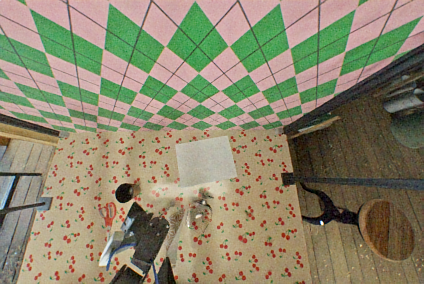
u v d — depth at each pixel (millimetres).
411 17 151
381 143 1528
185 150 568
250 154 568
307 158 1454
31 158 1398
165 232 291
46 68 223
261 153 570
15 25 153
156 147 571
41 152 1422
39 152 1421
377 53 205
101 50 197
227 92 322
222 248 461
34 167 1368
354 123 1605
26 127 440
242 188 526
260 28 172
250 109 410
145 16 155
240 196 517
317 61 225
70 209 488
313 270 1133
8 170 1353
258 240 470
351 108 1673
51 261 434
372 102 1712
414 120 1392
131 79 266
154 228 288
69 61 213
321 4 143
